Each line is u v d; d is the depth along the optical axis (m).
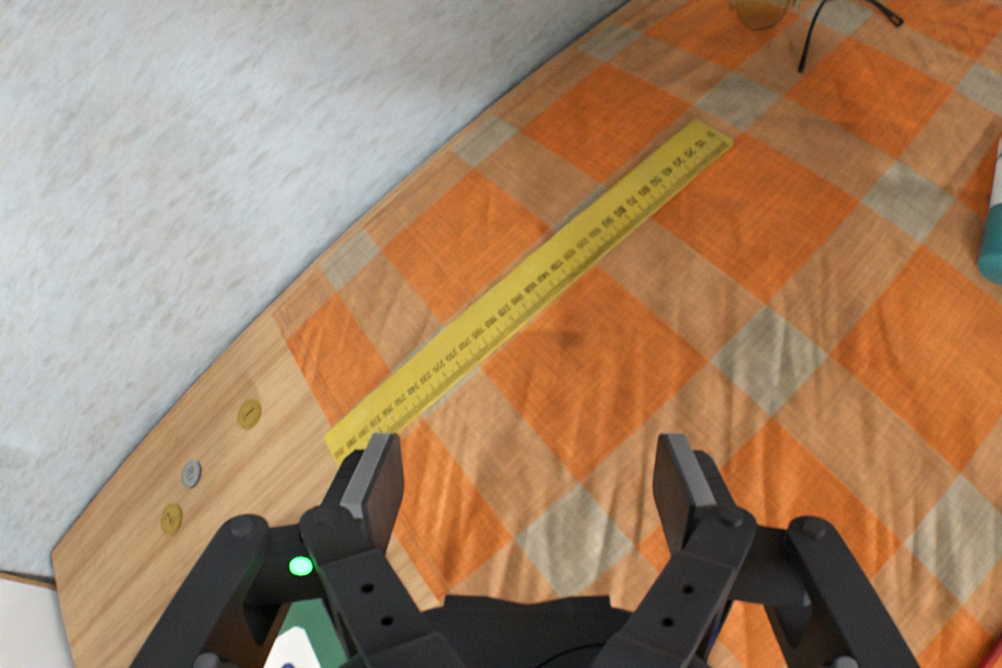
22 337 0.321
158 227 0.347
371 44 0.356
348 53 0.351
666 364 0.288
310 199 0.408
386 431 0.331
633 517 0.261
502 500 0.290
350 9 0.330
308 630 0.272
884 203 0.274
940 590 0.189
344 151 0.400
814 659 0.091
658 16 0.409
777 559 0.111
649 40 0.399
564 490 0.280
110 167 0.301
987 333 0.224
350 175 0.416
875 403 0.237
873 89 0.306
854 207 0.281
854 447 0.233
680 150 0.338
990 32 0.285
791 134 0.316
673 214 0.324
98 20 0.241
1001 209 0.221
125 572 0.375
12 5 0.201
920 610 0.190
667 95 0.367
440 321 0.355
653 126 0.359
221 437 0.390
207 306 0.410
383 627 0.087
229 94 0.322
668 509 0.145
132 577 0.370
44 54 0.232
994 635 0.168
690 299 0.298
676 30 0.394
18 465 0.371
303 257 0.437
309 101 0.358
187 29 0.278
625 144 0.361
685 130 0.344
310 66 0.342
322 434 0.354
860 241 0.272
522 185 0.379
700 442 0.264
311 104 0.361
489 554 0.280
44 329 0.330
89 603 0.378
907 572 0.199
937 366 0.230
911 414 0.227
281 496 0.346
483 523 0.288
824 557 0.103
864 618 0.085
